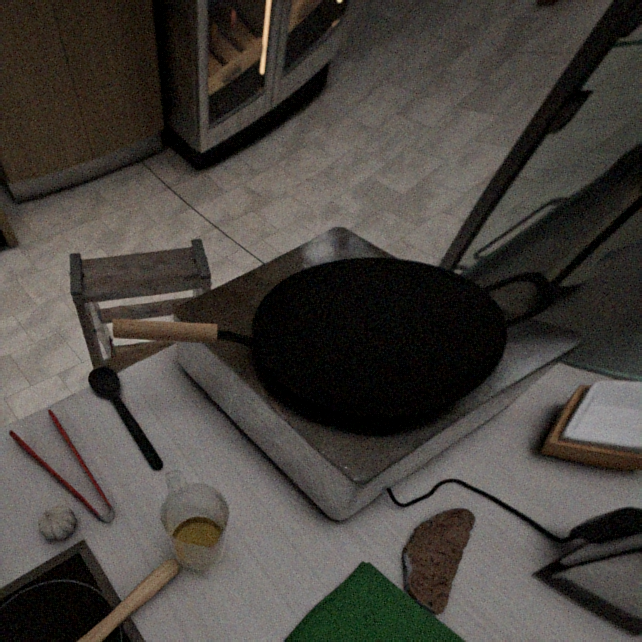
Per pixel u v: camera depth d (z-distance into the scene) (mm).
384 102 3190
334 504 570
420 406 570
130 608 545
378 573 564
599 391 663
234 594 566
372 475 509
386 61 3354
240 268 2517
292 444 578
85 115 2815
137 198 2942
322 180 2923
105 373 785
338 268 699
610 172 1002
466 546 590
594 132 2680
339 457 525
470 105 3008
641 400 658
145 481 667
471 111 2983
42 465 690
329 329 713
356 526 612
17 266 2590
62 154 2836
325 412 565
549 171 2623
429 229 2573
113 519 633
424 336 668
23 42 2598
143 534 618
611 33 691
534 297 918
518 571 571
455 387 575
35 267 2584
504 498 627
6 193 2946
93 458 694
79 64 2725
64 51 2684
